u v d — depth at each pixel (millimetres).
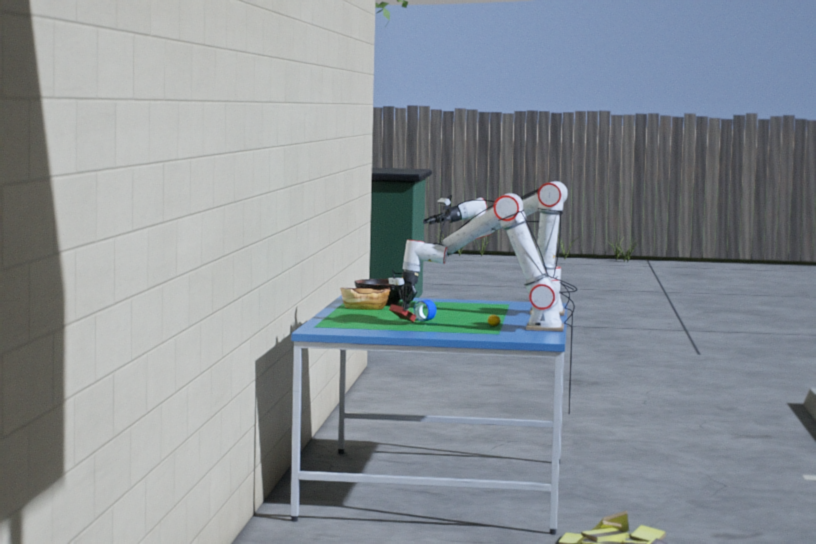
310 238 8937
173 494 5894
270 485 7929
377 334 7357
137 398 5338
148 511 5535
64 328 4519
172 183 5718
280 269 8004
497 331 7547
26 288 4184
